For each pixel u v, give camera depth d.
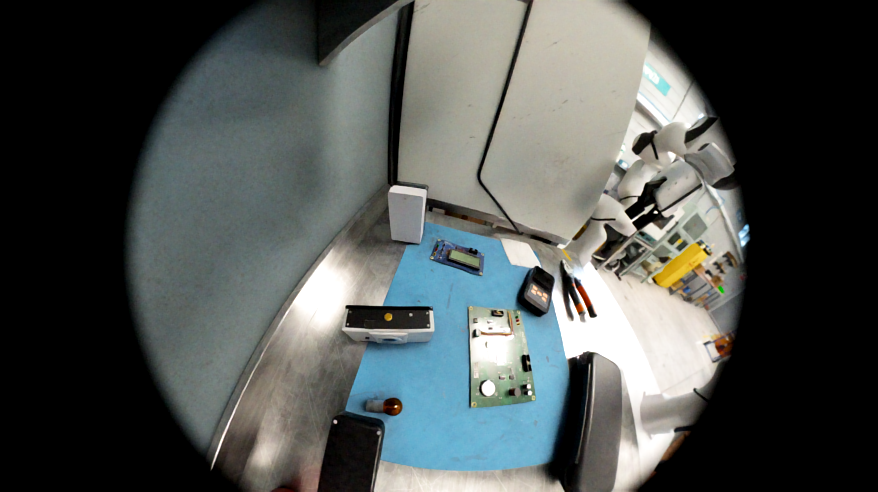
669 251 1.341
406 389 0.175
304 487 0.062
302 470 0.075
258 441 0.078
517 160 0.358
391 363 0.195
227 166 0.073
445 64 0.237
